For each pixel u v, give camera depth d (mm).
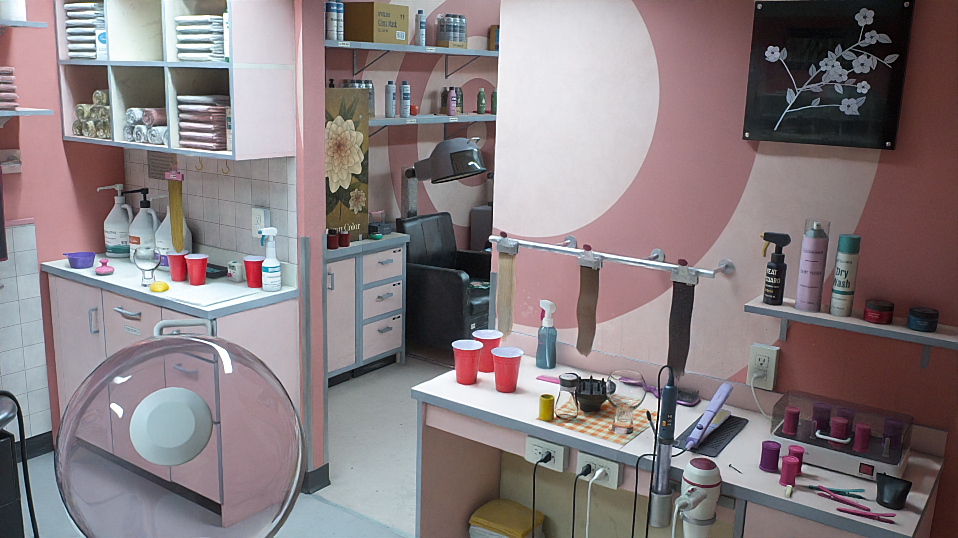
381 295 5064
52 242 3845
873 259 2188
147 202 3828
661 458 2043
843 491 1942
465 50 5529
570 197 2679
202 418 1104
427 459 2621
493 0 6289
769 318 2372
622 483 2214
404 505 3592
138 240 3805
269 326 3392
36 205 3759
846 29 2113
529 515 2832
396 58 5528
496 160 2819
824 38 2146
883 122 2099
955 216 2061
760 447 2189
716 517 2073
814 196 2248
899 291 2163
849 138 2151
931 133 2062
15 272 3722
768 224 2331
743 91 2311
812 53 2169
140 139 3501
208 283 3530
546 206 2736
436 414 2554
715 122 2371
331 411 4562
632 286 2604
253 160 3514
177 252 3489
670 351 2395
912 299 2148
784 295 2337
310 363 3555
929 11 2022
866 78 2105
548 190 2722
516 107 2741
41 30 3656
